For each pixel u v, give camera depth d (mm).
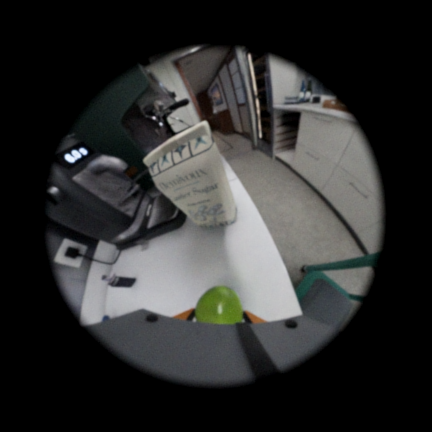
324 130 486
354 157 353
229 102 2130
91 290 179
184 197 122
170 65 589
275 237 928
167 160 89
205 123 69
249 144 2191
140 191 254
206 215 159
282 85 617
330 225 718
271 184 1291
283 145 1326
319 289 370
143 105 215
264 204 1176
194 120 1322
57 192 70
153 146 380
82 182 104
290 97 614
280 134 1147
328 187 708
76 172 95
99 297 192
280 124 1040
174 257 200
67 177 80
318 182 820
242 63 651
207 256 175
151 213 268
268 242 148
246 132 2233
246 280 131
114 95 106
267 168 1490
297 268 698
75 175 93
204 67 1137
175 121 1269
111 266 284
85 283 174
